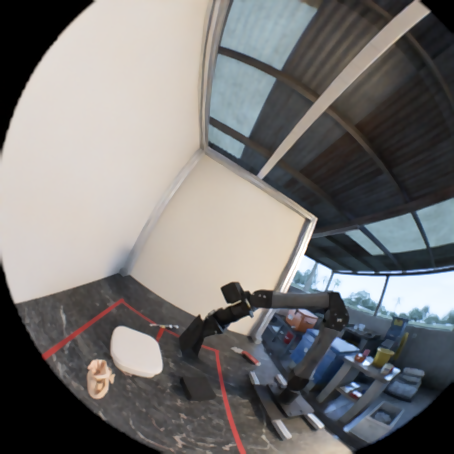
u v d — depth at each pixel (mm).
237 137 1623
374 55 144
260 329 723
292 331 1871
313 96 866
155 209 697
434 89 269
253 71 947
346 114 926
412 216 1164
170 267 696
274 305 381
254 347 606
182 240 749
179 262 719
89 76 70
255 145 1670
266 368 431
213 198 849
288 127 1330
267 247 887
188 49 236
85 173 192
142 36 98
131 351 162
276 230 926
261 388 265
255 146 1667
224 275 779
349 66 208
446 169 579
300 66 763
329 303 348
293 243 944
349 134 1063
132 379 100
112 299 331
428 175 779
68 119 81
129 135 288
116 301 341
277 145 1599
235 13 460
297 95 1007
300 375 247
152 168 501
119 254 496
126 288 471
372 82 592
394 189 1189
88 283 275
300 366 276
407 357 797
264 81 1007
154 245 692
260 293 414
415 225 1330
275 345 2065
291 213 983
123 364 110
